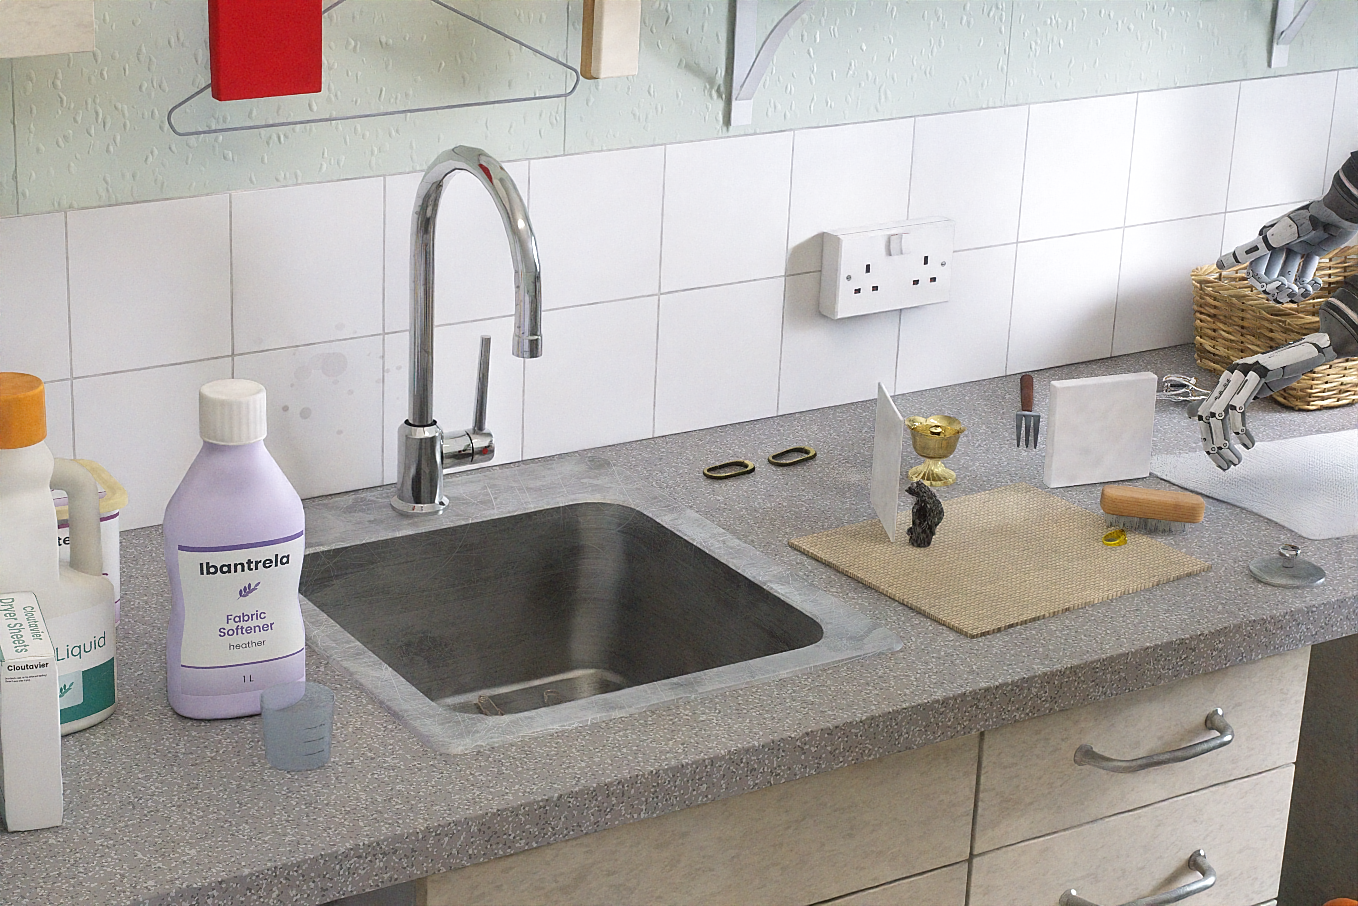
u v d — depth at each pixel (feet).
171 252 7.768
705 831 7.011
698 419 8.991
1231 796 8.115
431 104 8.097
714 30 8.563
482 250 8.331
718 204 8.760
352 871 6.276
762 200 8.850
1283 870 11.264
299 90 7.524
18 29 6.308
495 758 6.699
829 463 8.765
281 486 6.721
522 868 6.719
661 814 6.736
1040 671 7.321
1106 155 9.609
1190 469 8.816
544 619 8.393
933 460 8.637
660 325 8.786
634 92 8.474
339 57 7.884
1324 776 10.976
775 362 9.092
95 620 6.665
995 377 9.663
